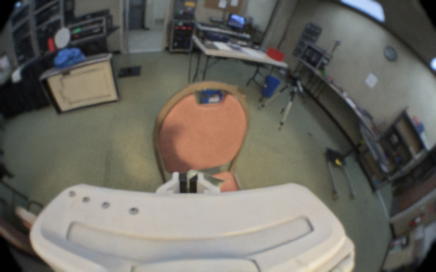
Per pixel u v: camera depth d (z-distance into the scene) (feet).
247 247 0.176
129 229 0.169
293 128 6.516
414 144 2.639
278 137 5.757
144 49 8.834
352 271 1.953
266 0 13.337
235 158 2.379
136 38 10.650
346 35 5.806
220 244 0.181
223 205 0.268
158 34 12.464
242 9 8.279
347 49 6.207
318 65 7.671
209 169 4.062
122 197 0.239
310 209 0.245
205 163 2.088
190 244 0.176
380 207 4.329
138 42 9.844
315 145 6.156
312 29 8.103
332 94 8.451
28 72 1.583
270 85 7.202
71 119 3.604
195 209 0.249
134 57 7.655
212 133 1.753
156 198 0.262
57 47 2.315
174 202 0.261
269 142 5.416
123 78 5.901
